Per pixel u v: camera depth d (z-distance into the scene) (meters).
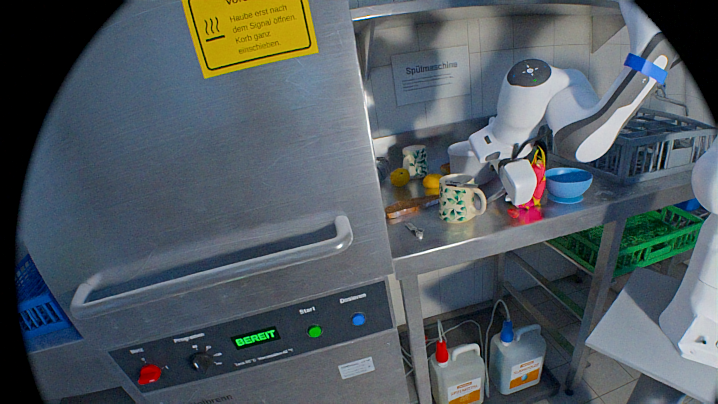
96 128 0.413
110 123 0.416
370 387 0.838
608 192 0.797
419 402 1.013
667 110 1.452
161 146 0.451
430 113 1.236
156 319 0.590
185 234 0.525
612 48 1.238
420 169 1.109
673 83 1.378
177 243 0.529
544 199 0.819
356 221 0.584
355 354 0.766
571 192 0.752
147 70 0.397
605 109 0.439
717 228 0.440
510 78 0.499
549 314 1.631
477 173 0.937
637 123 0.956
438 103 1.223
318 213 0.560
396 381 0.849
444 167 1.119
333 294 0.661
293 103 0.467
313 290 0.636
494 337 1.219
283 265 0.512
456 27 1.096
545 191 0.861
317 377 0.776
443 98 1.217
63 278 0.505
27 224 0.441
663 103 1.426
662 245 1.043
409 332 0.839
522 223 0.711
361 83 0.474
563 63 1.237
